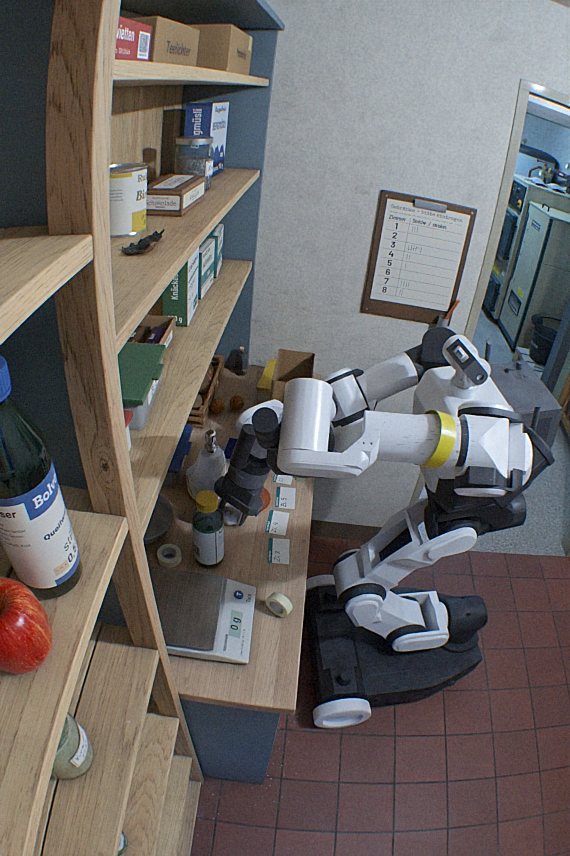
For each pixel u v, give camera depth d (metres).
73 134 0.271
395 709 1.706
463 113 1.193
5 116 0.293
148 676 0.656
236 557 1.164
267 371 1.652
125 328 0.527
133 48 0.412
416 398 1.170
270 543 1.205
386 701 1.658
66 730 0.467
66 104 0.256
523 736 1.598
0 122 0.296
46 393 0.469
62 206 0.306
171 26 0.538
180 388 0.963
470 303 1.589
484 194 1.349
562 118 2.102
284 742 1.574
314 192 1.407
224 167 1.338
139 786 0.761
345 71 1.151
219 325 1.173
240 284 1.374
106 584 0.452
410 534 1.400
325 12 1.028
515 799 1.380
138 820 0.702
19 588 0.346
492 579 2.227
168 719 0.889
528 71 1.062
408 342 1.704
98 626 0.706
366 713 1.551
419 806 1.387
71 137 0.273
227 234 1.475
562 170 4.331
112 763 0.540
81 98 0.254
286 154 1.335
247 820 1.319
